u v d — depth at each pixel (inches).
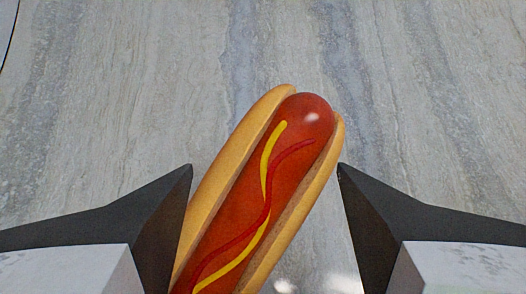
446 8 12.58
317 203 9.13
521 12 12.31
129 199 3.77
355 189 4.19
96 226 3.14
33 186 9.26
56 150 9.75
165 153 9.76
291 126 4.24
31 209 8.98
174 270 4.67
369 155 9.82
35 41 11.53
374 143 10.01
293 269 8.35
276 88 4.43
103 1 12.51
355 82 11.04
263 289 8.13
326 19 12.34
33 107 10.39
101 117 10.28
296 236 8.71
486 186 9.44
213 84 10.93
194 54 11.49
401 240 2.95
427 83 11.05
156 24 12.08
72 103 10.49
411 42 11.86
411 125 10.31
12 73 10.92
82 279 2.51
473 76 11.18
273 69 11.25
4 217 8.91
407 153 9.87
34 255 2.74
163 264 3.75
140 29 11.96
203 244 4.85
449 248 2.75
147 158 9.68
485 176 9.58
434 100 10.75
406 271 2.75
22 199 9.11
